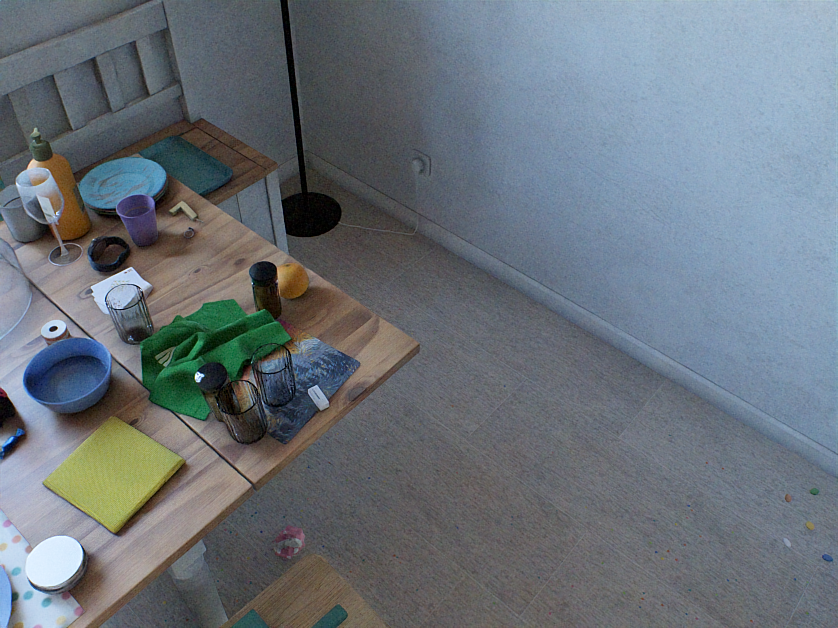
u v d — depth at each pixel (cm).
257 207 229.7
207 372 117.8
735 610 179.8
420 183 260.1
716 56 165.2
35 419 124.2
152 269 149.8
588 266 227.8
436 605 179.5
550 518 196.1
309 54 261.8
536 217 231.2
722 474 206.2
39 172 141.2
